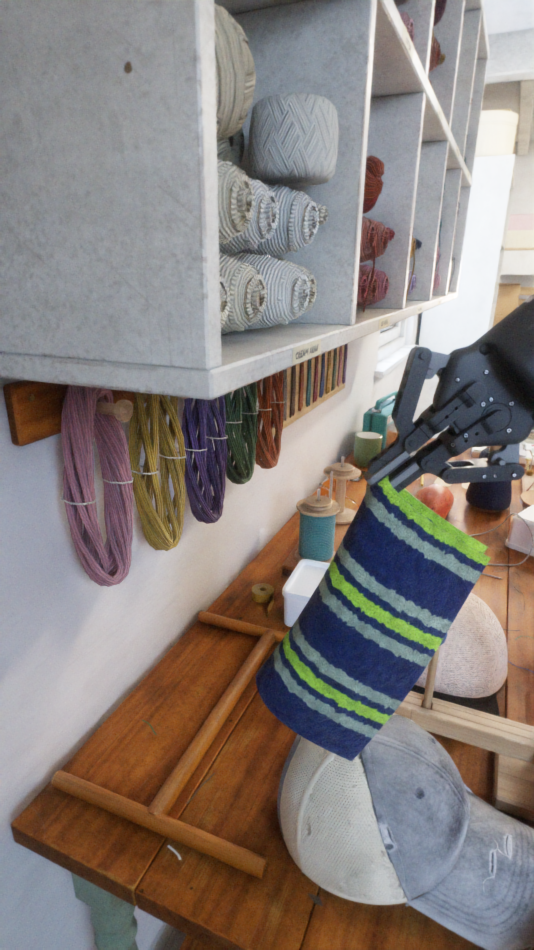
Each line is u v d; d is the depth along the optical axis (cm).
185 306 31.1
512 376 37.6
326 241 58.1
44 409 53.9
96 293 33.3
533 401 37.7
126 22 27.2
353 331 60.5
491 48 230.3
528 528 112.7
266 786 62.1
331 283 59.3
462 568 43.9
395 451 40.7
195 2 25.6
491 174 247.9
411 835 47.2
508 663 81.9
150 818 56.4
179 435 69.1
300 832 51.0
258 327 51.2
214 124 28.5
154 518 67.8
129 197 30.3
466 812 50.7
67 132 30.5
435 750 52.6
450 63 101.2
